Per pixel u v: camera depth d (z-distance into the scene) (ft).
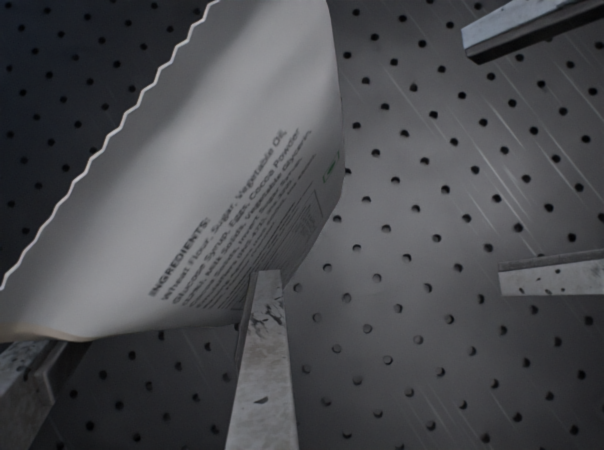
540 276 0.343
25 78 1.420
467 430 1.169
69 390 1.273
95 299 0.281
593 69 1.269
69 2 1.444
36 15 1.448
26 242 1.345
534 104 1.270
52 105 1.399
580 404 1.154
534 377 1.172
